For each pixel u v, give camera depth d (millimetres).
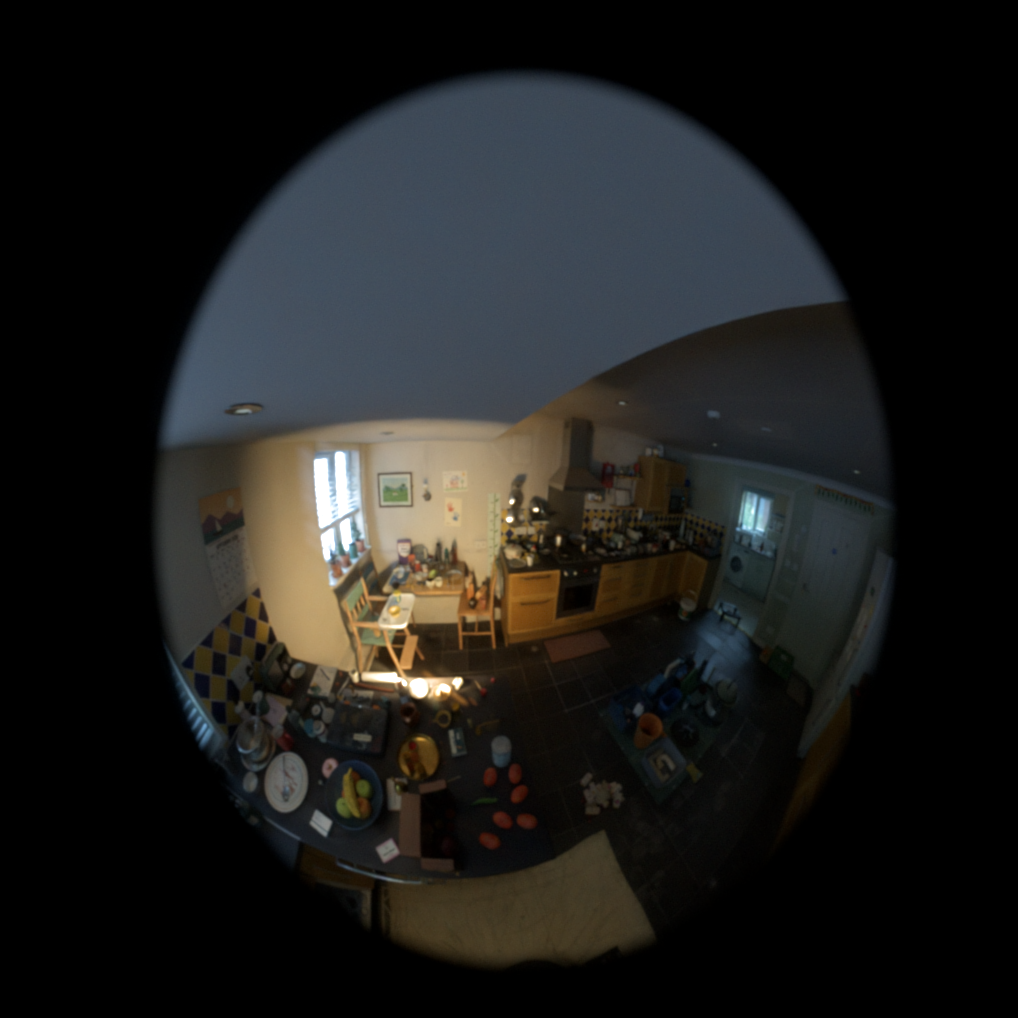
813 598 1001
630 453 2993
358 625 1337
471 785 512
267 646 530
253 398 172
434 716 758
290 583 854
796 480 1342
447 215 67
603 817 759
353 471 1952
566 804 890
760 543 3101
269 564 667
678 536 3500
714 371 638
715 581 2831
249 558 497
